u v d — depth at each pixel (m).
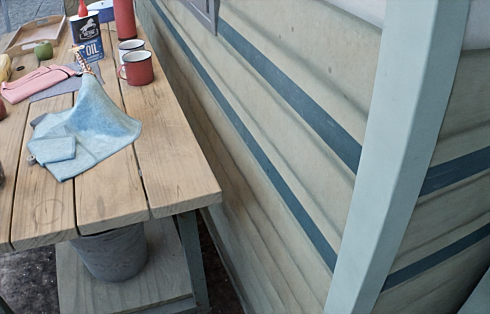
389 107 0.354
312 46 0.472
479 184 0.486
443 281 0.638
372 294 0.513
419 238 0.479
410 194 0.396
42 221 0.651
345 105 0.451
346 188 0.490
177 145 0.842
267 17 0.576
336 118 0.468
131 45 1.176
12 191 0.714
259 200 0.834
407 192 0.391
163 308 1.090
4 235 0.615
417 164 0.369
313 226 0.602
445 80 0.315
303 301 0.718
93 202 0.696
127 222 0.688
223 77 0.879
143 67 1.044
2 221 0.643
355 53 0.397
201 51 1.025
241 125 0.839
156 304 1.089
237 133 0.874
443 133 0.368
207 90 1.097
